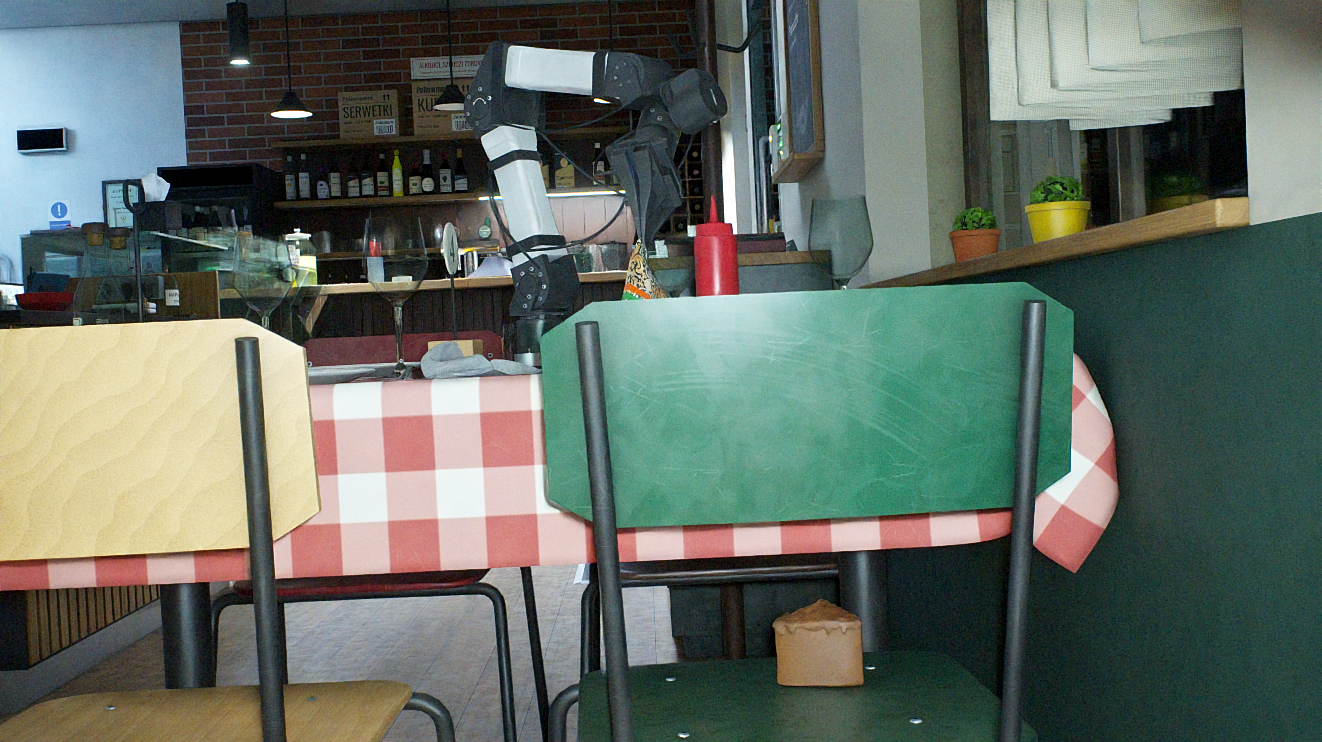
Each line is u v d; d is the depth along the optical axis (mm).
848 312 1036
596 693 1373
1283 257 1026
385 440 1422
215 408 1038
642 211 1753
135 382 1028
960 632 2179
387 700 1384
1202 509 1200
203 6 8946
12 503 1043
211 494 1050
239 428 1043
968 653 2130
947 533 1418
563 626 3939
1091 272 1464
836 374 1045
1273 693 1078
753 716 1263
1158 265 1274
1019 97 1451
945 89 2872
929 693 1312
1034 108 1541
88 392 1027
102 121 9311
